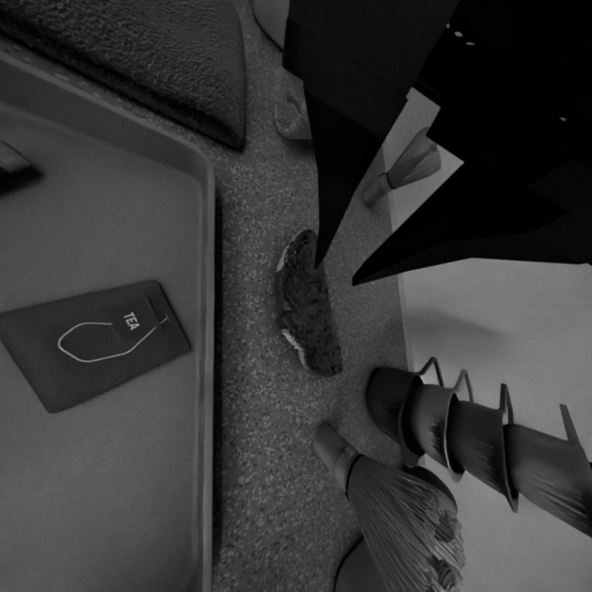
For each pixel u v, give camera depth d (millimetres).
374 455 200
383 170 341
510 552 185
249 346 130
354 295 221
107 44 91
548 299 173
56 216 81
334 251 209
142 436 88
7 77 69
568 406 160
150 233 102
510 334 194
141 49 98
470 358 223
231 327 124
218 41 120
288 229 170
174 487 93
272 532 121
